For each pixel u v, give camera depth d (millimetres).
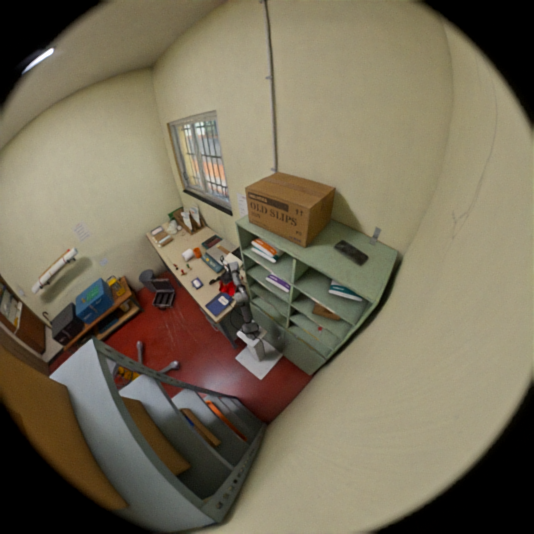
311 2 203
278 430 645
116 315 2083
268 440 586
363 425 147
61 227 1290
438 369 97
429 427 51
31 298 1025
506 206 56
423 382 107
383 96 415
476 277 101
